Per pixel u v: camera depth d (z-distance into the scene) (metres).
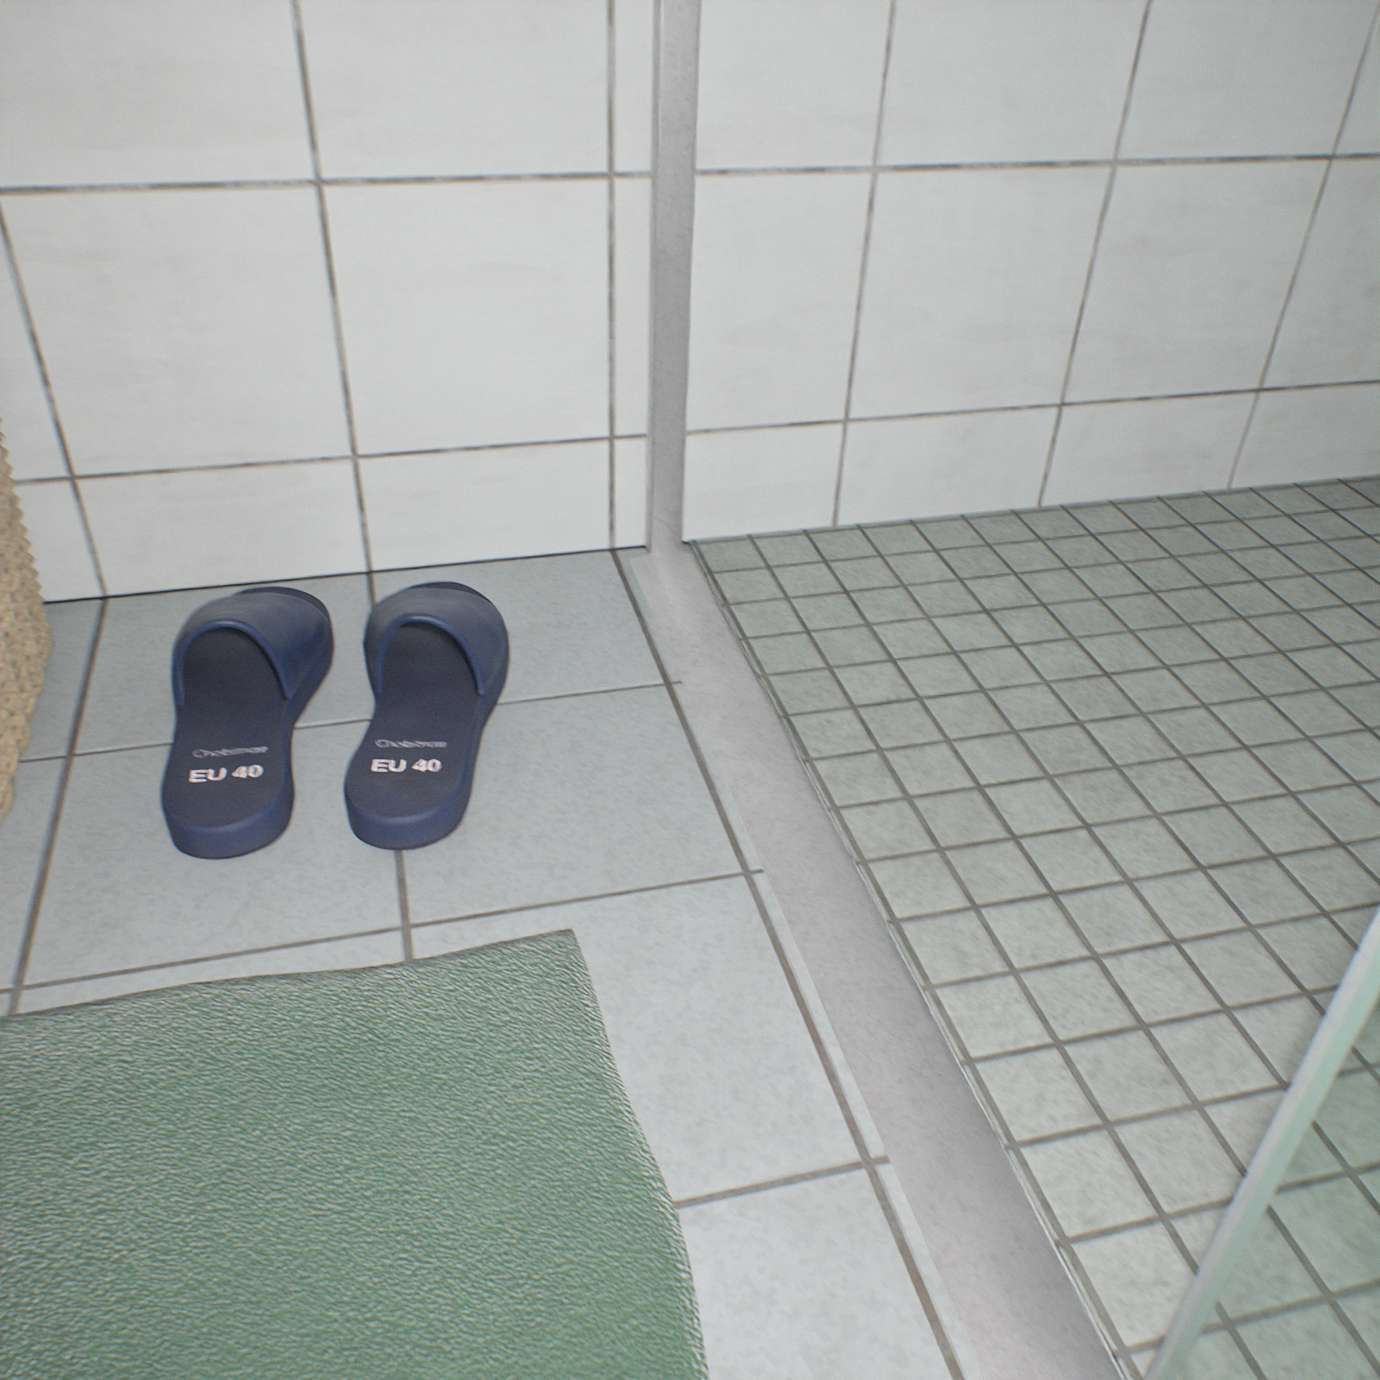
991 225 0.978
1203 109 0.967
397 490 0.978
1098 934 0.710
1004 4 0.885
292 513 0.967
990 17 0.887
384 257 0.876
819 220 0.940
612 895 0.728
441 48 0.811
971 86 0.912
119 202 0.814
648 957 0.688
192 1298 0.518
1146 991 0.677
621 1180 0.565
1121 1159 0.592
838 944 0.694
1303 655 0.957
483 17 0.807
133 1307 0.514
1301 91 0.980
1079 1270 0.546
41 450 0.892
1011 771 0.828
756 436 1.031
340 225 0.857
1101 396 1.096
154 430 0.904
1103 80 0.934
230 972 0.668
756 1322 0.525
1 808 0.754
